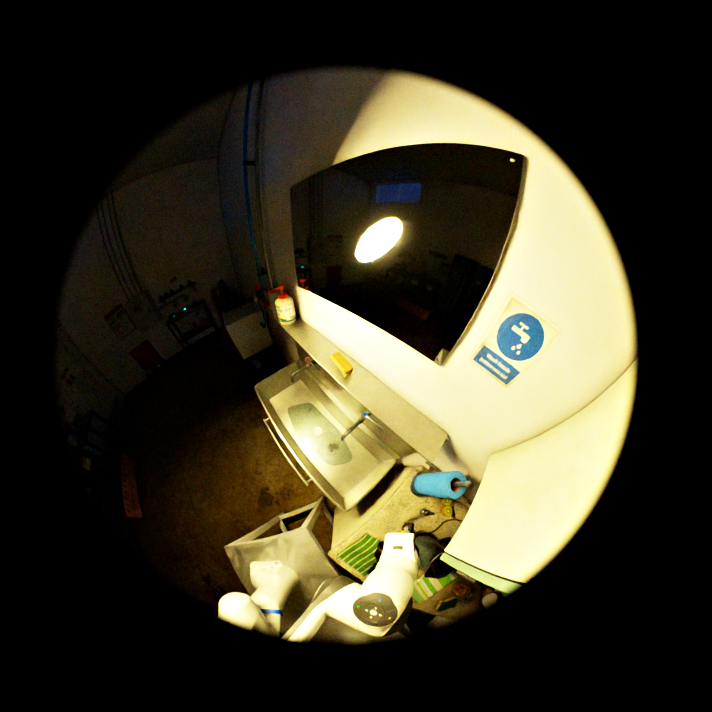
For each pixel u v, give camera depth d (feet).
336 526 1.698
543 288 0.245
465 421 0.893
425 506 1.341
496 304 0.473
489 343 0.578
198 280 5.925
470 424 0.860
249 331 4.141
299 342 1.928
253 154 0.808
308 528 1.154
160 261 3.406
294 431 2.920
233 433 4.373
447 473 0.958
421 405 1.231
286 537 0.962
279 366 6.112
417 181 0.377
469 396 0.802
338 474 2.325
